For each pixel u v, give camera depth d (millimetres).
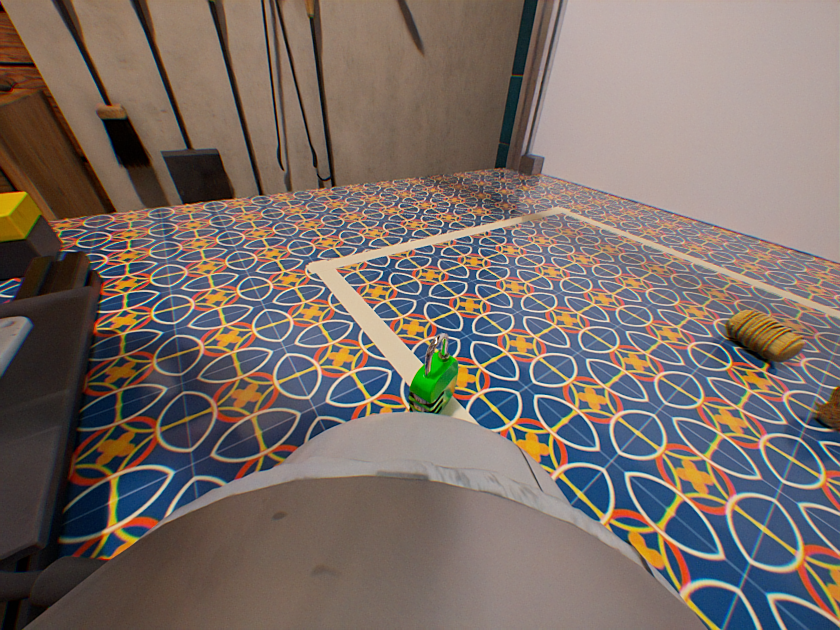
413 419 71
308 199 479
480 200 532
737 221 482
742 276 363
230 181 879
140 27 645
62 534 128
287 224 398
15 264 264
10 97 509
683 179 519
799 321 295
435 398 161
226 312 250
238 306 257
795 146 413
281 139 899
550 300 295
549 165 703
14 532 99
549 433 181
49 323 176
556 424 187
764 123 428
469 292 297
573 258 372
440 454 56
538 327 261
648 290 323
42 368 151
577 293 309
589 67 577
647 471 167
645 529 144
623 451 175
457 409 190
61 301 192
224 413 178
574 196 591
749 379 228
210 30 706
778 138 422
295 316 252
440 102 1134
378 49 927
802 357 252
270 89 825
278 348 222
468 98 1194
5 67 605
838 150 386
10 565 103
